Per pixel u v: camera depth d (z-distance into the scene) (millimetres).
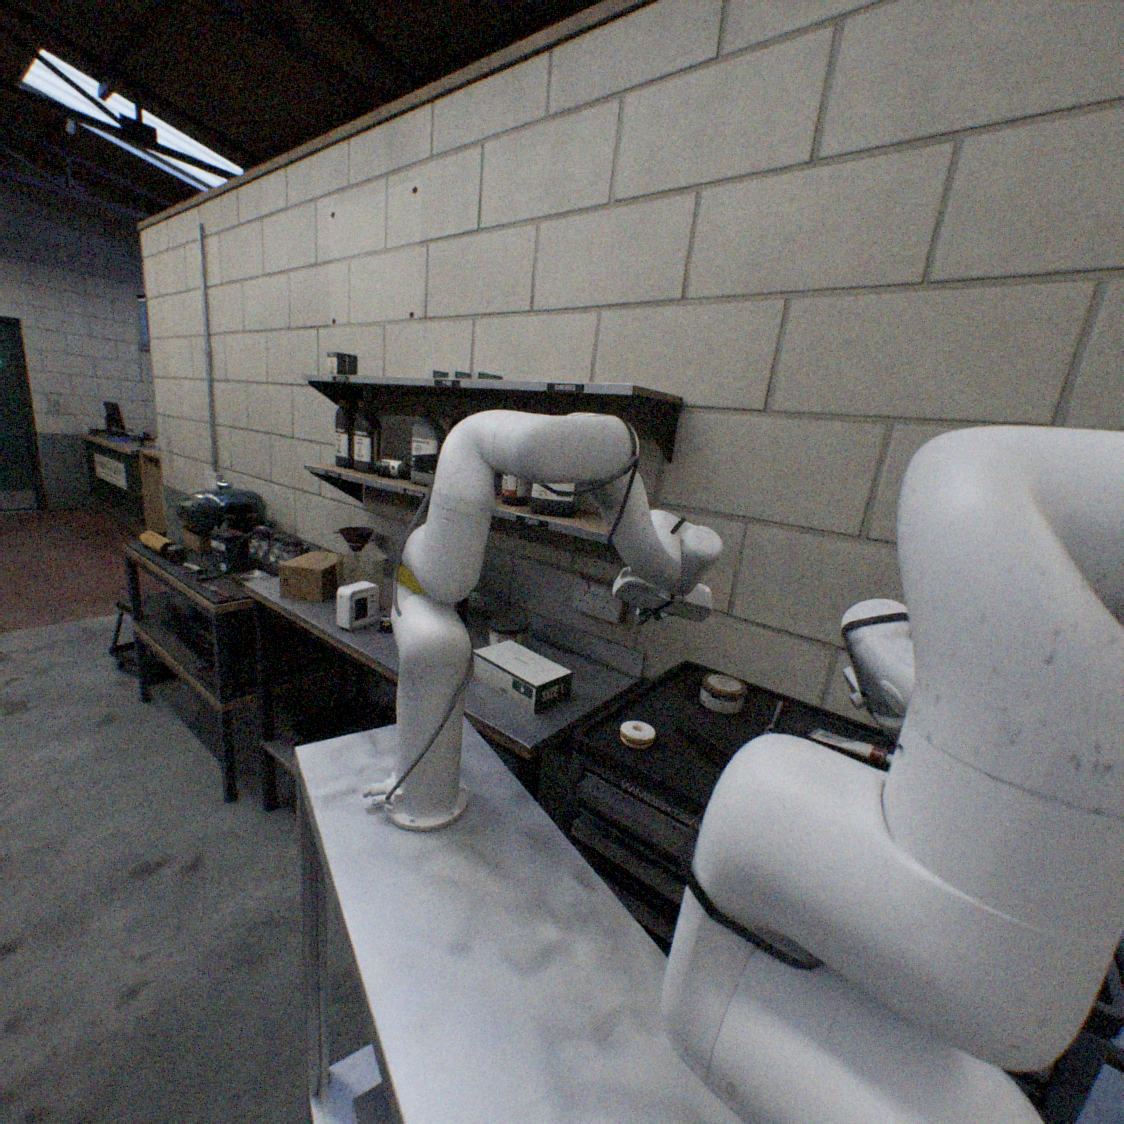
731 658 1210
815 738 976
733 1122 461
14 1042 1226
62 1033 1252
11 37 3236
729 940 275
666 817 803
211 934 1516
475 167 1479
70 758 2168
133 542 2423
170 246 2872
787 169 1010
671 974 286
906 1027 249
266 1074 1213
